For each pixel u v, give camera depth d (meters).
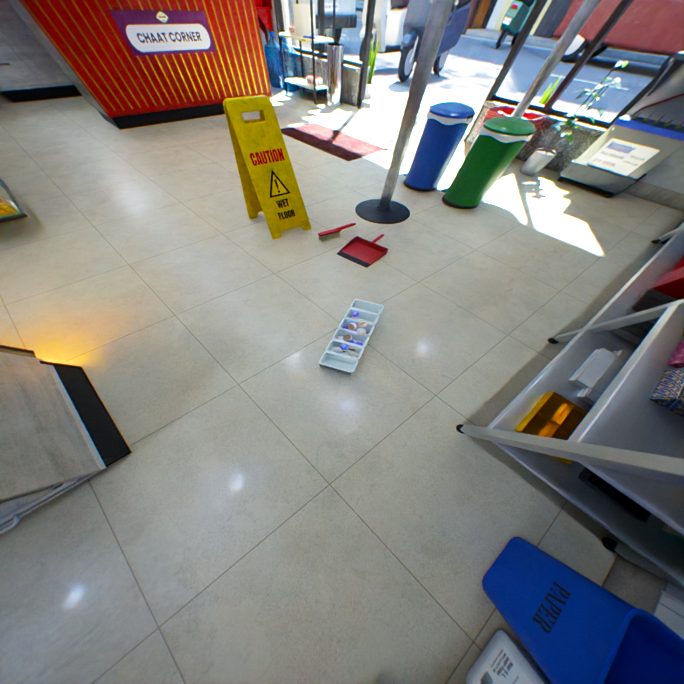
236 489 0.666
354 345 0.849
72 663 0.491
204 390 0.817
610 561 0.614
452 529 0.637
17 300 0.995
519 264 1.258
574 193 1.726
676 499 0.377
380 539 0.619
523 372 0.905
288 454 0.719
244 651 0.509
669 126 1.368
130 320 0.963
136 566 0.573
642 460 0.323
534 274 1.219
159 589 0.554
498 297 1.118
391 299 1.084
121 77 1.785
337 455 0.723
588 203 1.652
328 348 0.854
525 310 1.080
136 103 1.937
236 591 0.557
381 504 0.661
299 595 0.558
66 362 0.852
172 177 1.615
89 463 0.579
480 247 1.325
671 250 1.130
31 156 1.698
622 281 1.217
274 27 2.637
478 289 1.142
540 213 1.552
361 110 2.588
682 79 1.311
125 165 1.682
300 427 0.763
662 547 0.518
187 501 0.647
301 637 0.523
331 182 1.668
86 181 1.541
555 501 0.681
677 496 0.379
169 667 0.493
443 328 1.005
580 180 1.713
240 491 0.664
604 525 0.539
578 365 0.761
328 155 1.913
